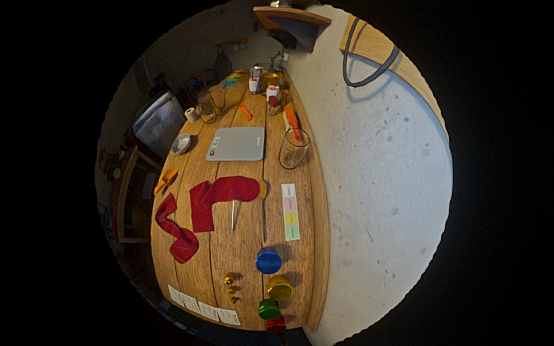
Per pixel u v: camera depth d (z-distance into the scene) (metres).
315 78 0.273
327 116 0.253
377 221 0.102
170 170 0.300
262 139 0.377
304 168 0.364
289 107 0.425
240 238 0.258
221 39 0.626
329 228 0.232
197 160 0.342
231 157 0.337
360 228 0.135
